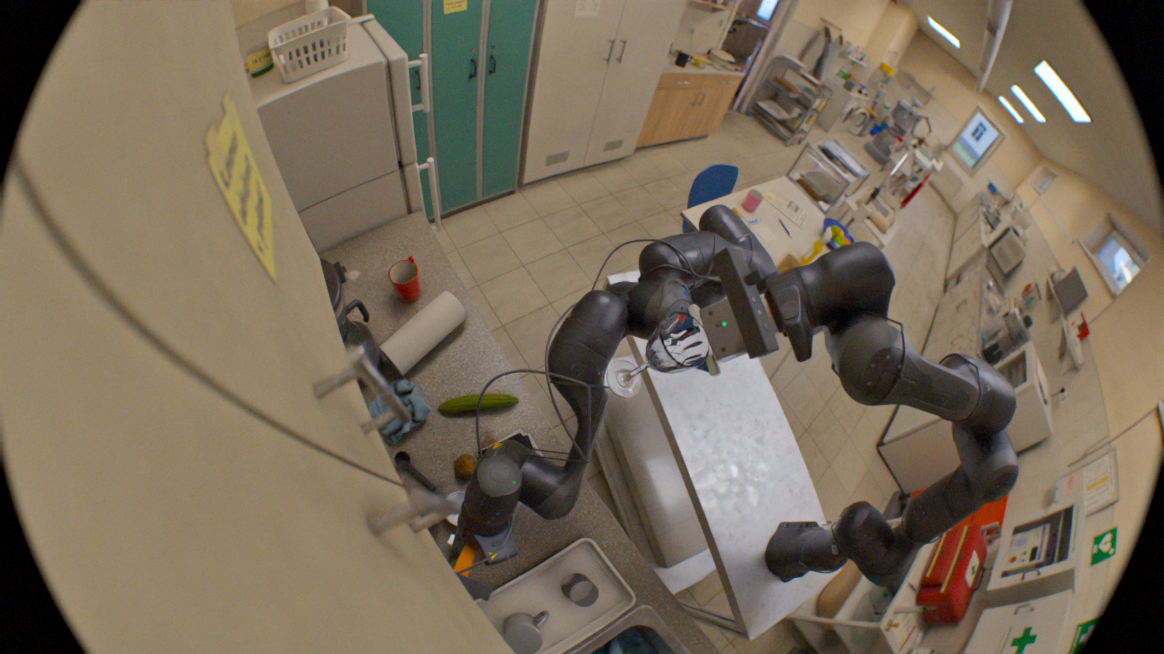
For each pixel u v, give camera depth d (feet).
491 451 2.104
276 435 0.379
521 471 2.040
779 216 5.826
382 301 3.189
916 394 1.066
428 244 3.589
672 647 2.152
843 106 13.841
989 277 7.487
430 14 3.763
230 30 0.428
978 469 1.080
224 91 0.434
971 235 11.163
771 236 5.467
